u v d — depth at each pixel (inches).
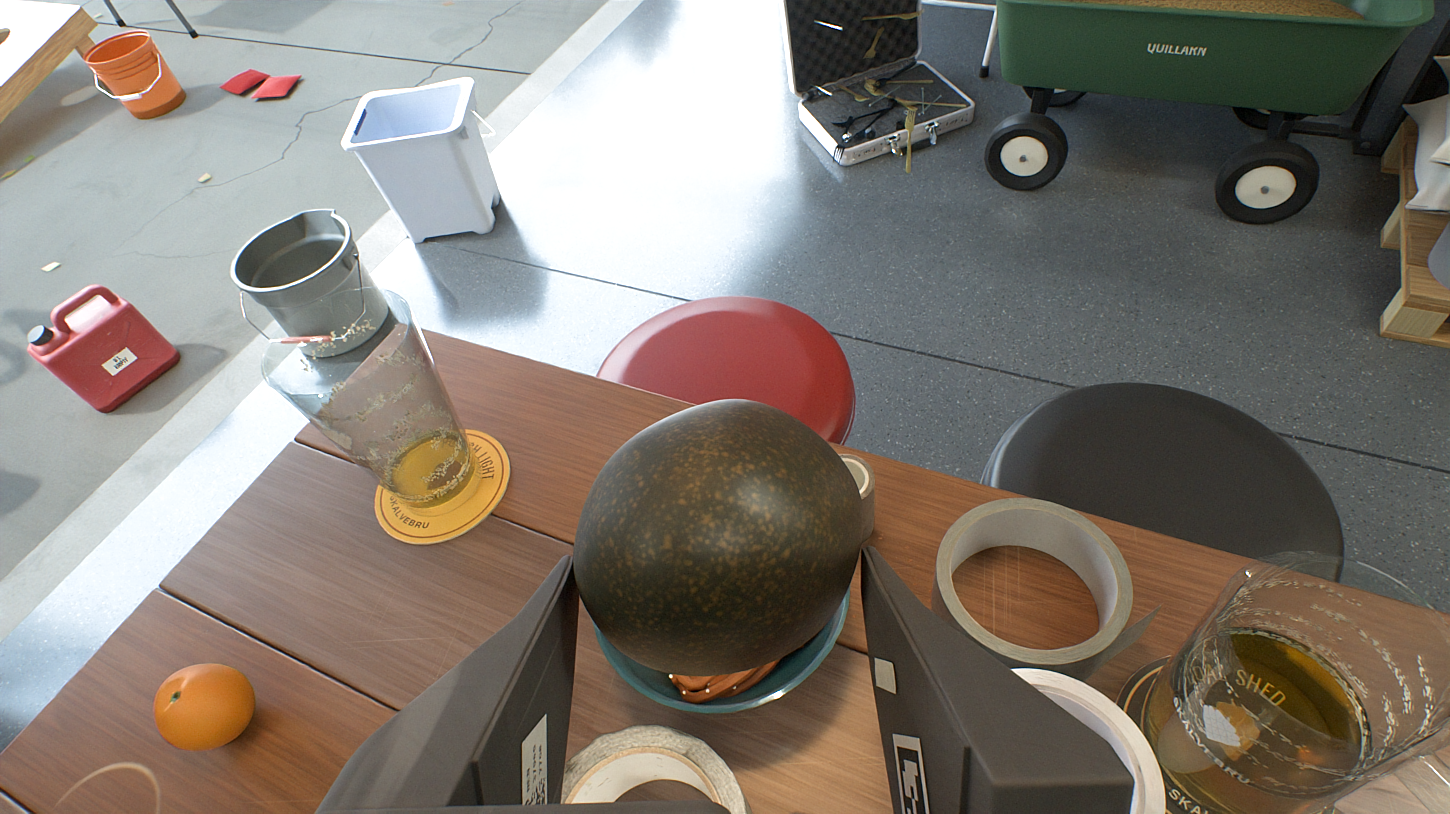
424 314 84.95
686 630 6.24
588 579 6.48
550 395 24.43
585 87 109.96
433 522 21.99
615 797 16.84
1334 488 58.33
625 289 82.88
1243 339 67.78
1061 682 15.37
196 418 80.01
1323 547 29.71
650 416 23.35
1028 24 71.20
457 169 85.25
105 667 20.70
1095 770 4.50
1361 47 62.10
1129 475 32.48
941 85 94.24
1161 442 33.19
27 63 119.57
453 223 90.93
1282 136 71.86
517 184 97.65
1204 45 66.68
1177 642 17.30
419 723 5.09
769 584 6.20
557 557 20.83
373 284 83.32
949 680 5.34
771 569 6.17
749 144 95.94
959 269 77.78
